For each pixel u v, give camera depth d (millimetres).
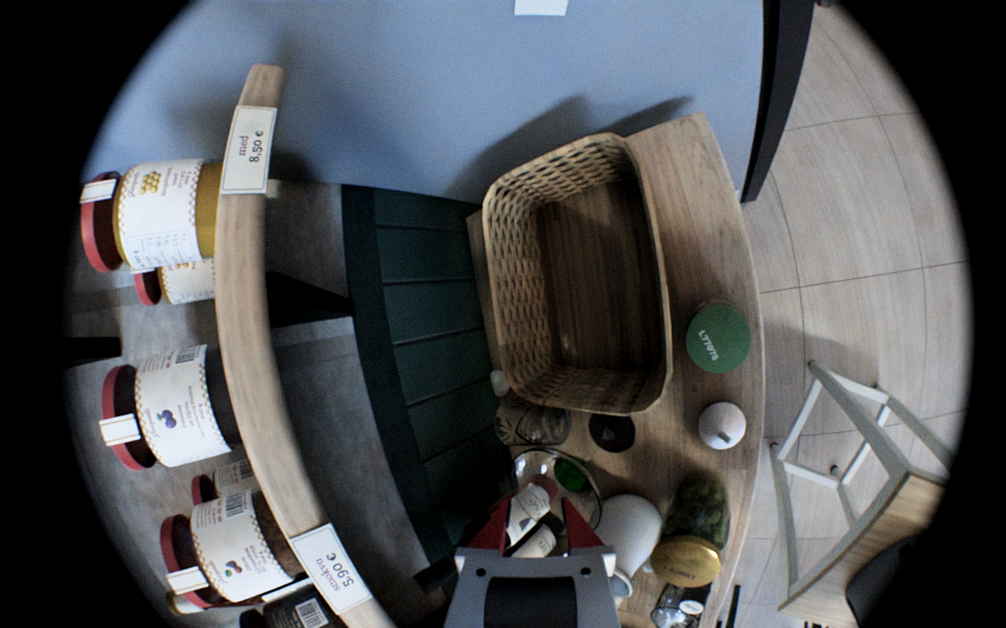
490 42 169
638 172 222
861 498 459
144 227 65
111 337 96
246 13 56
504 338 376
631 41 170
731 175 493
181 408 80
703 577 180
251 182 93
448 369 473
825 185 536
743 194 650
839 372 595
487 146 349
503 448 544
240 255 92
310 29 100
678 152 266
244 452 221
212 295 171
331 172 303
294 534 90
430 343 453
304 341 305
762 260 774
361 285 365
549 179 336
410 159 337
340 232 353
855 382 483
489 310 519
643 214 309
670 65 197
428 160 352
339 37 120
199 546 64
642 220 312
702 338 218
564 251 393
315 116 195
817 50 332
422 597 344
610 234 343
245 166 89
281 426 101
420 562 363
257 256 100
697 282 285
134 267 71
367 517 322
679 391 316
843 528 491
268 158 98
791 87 173
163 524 57
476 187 474
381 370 375
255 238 98
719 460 283
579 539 162
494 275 369
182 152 128
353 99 195
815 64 372
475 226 511
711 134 233
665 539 217
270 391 99
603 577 112
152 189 63
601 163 293
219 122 131
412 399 414
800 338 705
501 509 210
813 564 555
